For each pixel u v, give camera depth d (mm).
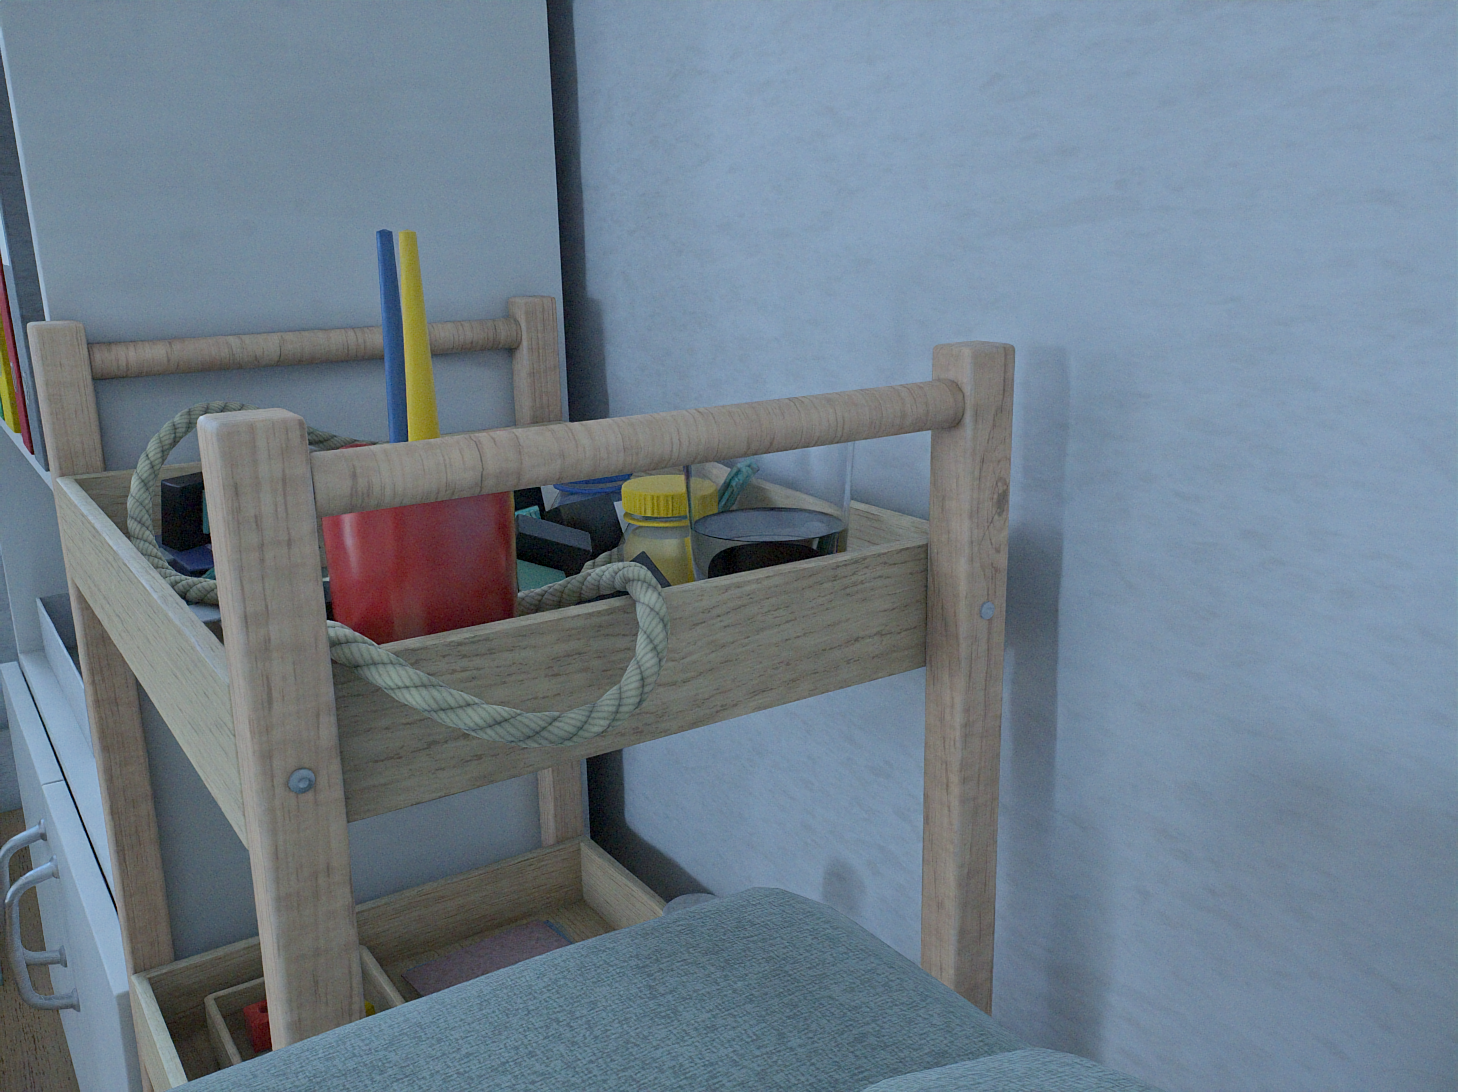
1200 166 483
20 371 1037
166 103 736
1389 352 434
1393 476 440
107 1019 897
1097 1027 598
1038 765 603
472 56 825
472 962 878
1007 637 607
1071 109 528
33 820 1326
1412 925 460
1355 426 448
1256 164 464
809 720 757
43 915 1452
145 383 759
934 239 606
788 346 716
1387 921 468
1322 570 467
